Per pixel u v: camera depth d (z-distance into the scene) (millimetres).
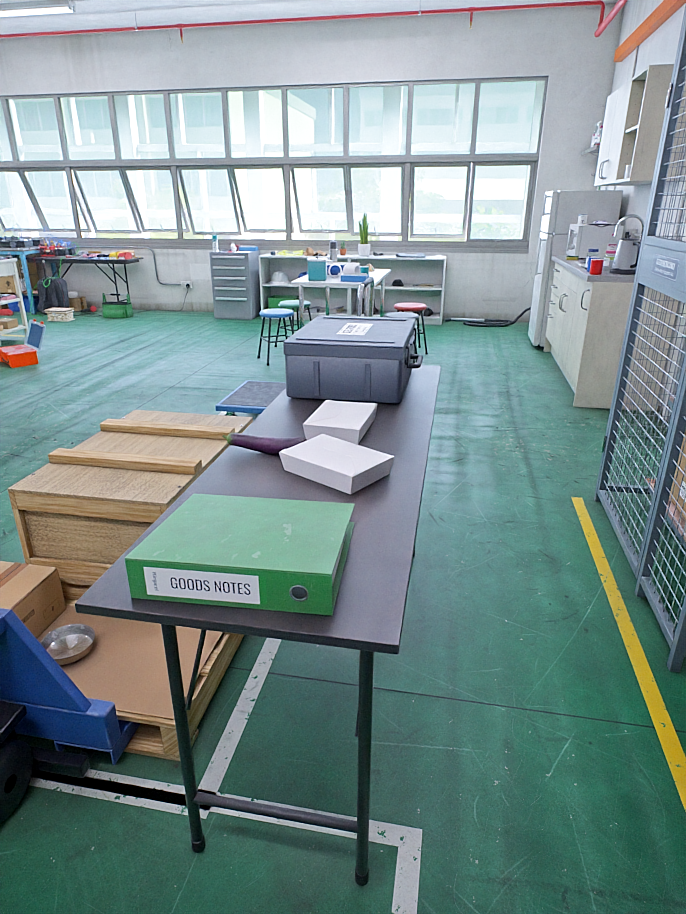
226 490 1284
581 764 1537
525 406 4274
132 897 1242
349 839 1356
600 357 4106
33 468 3269
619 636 1994
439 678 1817
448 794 1459
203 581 900
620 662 1880
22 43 7235
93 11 6280
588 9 6087
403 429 1633
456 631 2017
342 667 1860
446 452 3479
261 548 942
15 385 4777
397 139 8090
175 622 895
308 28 6614
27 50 7255
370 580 976
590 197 5358
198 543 956
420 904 1229
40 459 3385
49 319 7451
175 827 1382
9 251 7621
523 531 2636
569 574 2329
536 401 4383
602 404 4224
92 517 1826
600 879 1275
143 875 1283
